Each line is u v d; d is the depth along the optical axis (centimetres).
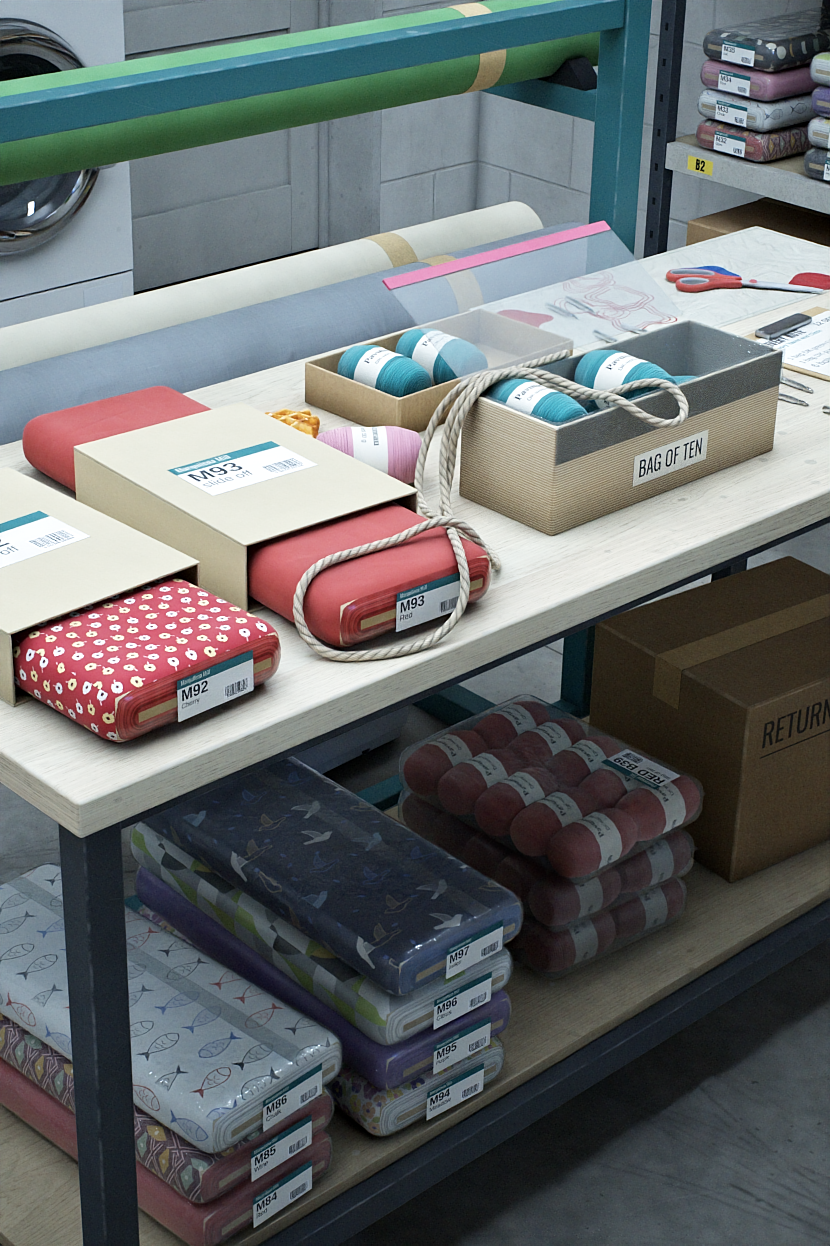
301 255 318.7
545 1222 263.9
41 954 241.2
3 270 438.2
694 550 224.6
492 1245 260.2
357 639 199.8
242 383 262.6
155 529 216.4
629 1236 262.2
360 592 199.2
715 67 463.7
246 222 586.3
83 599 193.4
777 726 283.8
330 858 248.0
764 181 460.6
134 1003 233.8
